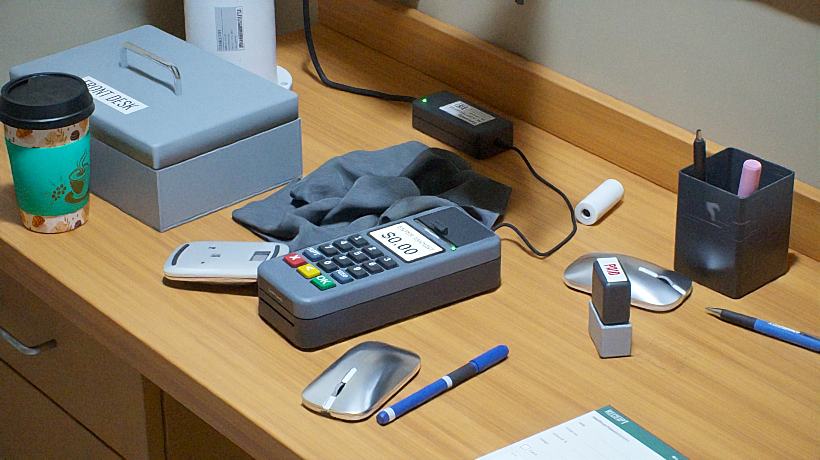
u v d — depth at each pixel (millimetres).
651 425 1632
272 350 1740
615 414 1635
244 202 1984
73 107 1874
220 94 1989
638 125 2002
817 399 1662
